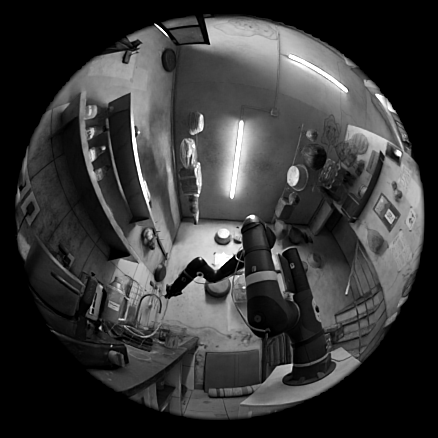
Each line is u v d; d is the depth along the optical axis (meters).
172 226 1.885
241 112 1.239
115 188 0.623
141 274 0.943
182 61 0.662
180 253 1.825
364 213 1.000
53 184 0.160
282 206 1.773
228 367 0.627
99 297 0.290
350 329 0.439
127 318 0.586
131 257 0.625
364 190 0.893
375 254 0.700
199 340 0.929
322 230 2.403
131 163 0.574
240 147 1.570
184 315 1.151
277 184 1.922
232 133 1.443
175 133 1.428
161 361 0.171
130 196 0.725
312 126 1.204
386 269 0.421
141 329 0.619
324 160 0.979
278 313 0.242
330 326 0.755
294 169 1.406
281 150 1.544
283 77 0.776
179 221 2.265
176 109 1.194
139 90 0.480
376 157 0.540
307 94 0.870
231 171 1.818
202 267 0.686
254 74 0.826
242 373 0.551
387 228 0.538
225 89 1.023
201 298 1.345
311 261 1.726
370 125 0.711
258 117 1.265
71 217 0.290
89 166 0.264
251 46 0.444
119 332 0.251
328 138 1.256
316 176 1.744
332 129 1.129
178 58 0.609
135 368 0.075
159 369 0.115
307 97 0.906
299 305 0.325
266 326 0.226
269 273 0.337
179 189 2.032
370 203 0.874
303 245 2.060
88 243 0.401
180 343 0.505
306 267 1.598
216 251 1.910
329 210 1.827
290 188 1.952
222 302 1.324
